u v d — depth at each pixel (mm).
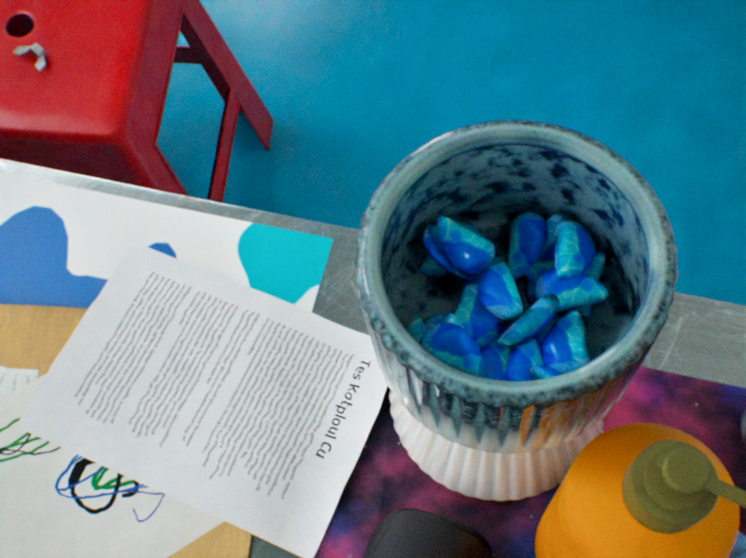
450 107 1693
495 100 1693
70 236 780
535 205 593
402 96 1707
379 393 710
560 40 1727
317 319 743
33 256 776
